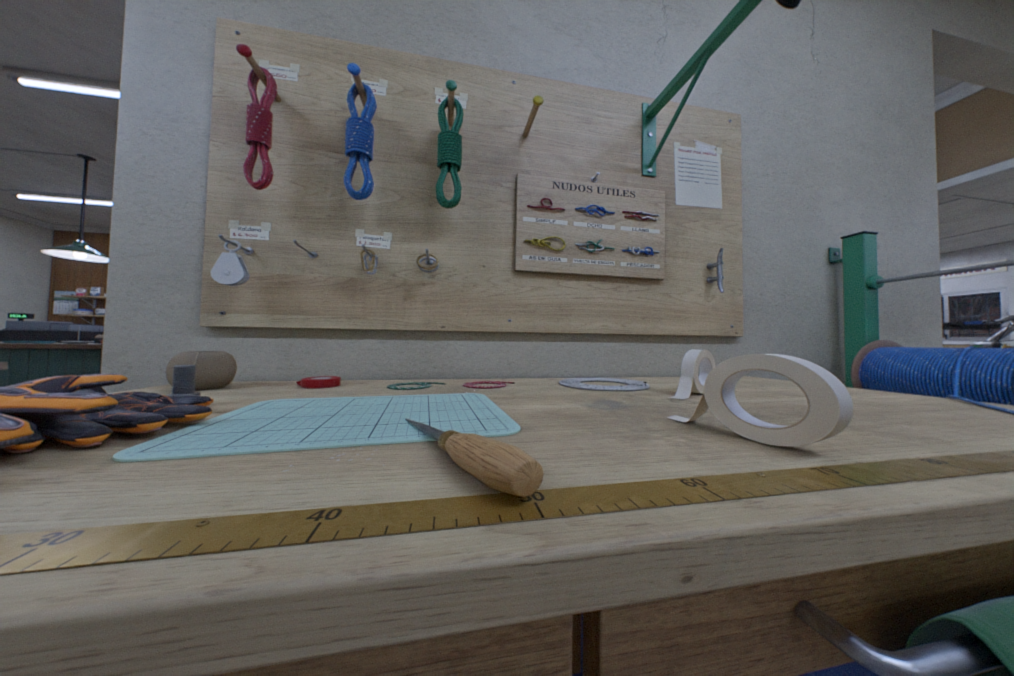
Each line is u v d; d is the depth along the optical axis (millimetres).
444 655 129
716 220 831
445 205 637
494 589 112
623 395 484
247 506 148
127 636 91
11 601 93
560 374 751
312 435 254
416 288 674
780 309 887
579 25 792
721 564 131
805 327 902
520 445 241
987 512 164
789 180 909
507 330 710
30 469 186
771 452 231
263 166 567
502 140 723
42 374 1979
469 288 696
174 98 614
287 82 637
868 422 327
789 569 138
